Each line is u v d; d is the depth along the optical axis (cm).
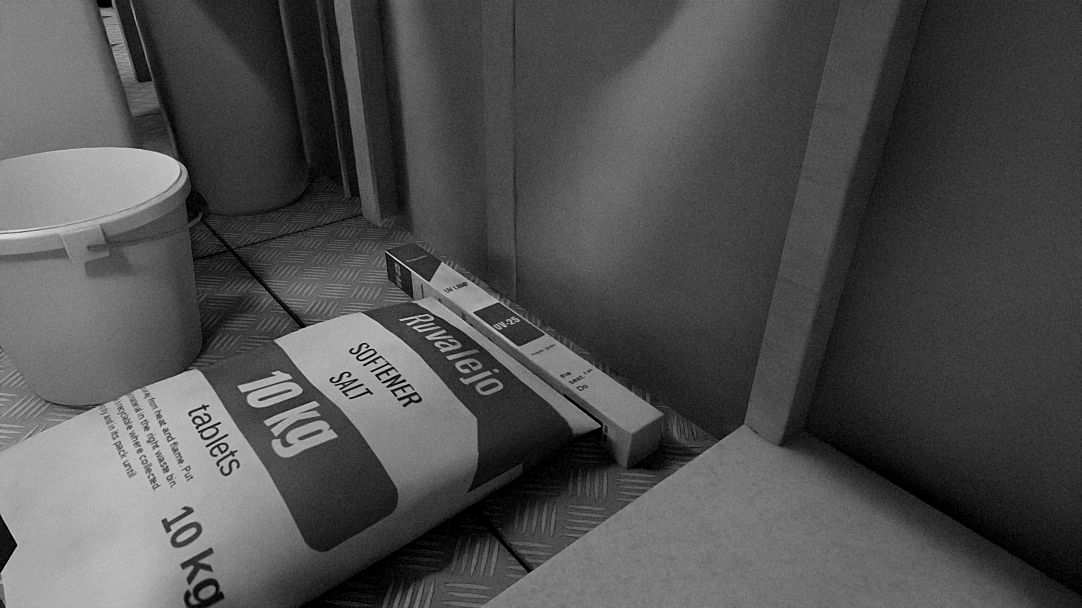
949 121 42.0
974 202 42.4
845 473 51.1
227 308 86.3
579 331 79.4
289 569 47.1
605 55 62.3
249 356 65.3
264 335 81.3
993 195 41.4
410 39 87.9
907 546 45.5
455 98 84.1
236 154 104.1
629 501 60.0
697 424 68.6
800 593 42.3
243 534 47.5
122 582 44.7
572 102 67.8
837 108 41.2
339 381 61.9
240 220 109.0
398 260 88.7
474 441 57.1
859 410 53.5
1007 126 39.8
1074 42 36.3
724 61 52.9
